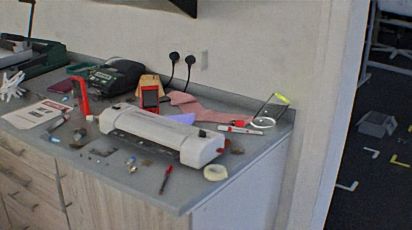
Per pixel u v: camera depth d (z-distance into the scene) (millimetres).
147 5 1643
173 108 1544
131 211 1224
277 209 1668
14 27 2229
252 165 1315
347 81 1386
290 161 1549
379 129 3264
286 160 1557
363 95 4029
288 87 1440
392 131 3325
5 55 1892
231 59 1525
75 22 1917
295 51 1375
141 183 1109
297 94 1431
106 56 1882
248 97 1533
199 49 1557
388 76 4586
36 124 1389
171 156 1174
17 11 2160
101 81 1612
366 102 3873
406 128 3391
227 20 1472
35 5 2048
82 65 1914
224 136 1362
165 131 1225
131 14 1706
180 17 1578
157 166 1189
